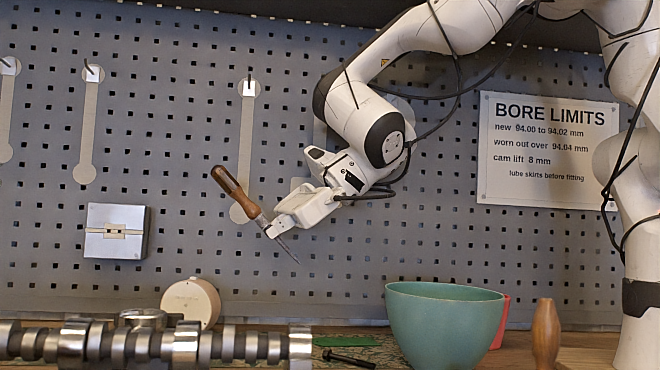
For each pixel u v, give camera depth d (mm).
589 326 1190
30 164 978
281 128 1057
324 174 892
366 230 1072
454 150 1113
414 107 1105
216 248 1022
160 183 1013
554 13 839
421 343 727
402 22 853
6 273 960
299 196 936
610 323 1145
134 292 993
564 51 1170
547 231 1135
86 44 1008
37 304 965
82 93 1001
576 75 1171
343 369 765
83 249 983
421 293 879
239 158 1040
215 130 1036
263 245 1037
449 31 805
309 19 1069
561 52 1168
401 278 1131
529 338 1053
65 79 997
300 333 555
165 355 535
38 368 694
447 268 1094
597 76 1179
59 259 975
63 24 1003
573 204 1144
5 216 965
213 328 991
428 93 1112
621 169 820
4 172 970
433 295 880
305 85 1071
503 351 929
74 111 996
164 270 1004
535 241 1129
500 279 1111
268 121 1054
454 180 1109
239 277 1025
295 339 550
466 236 1105
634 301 773
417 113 1105
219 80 1044
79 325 525
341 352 859
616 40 784
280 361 786
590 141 1160
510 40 1127
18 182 1021
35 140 982
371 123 816
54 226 978
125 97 1013
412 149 935
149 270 1000
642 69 762
